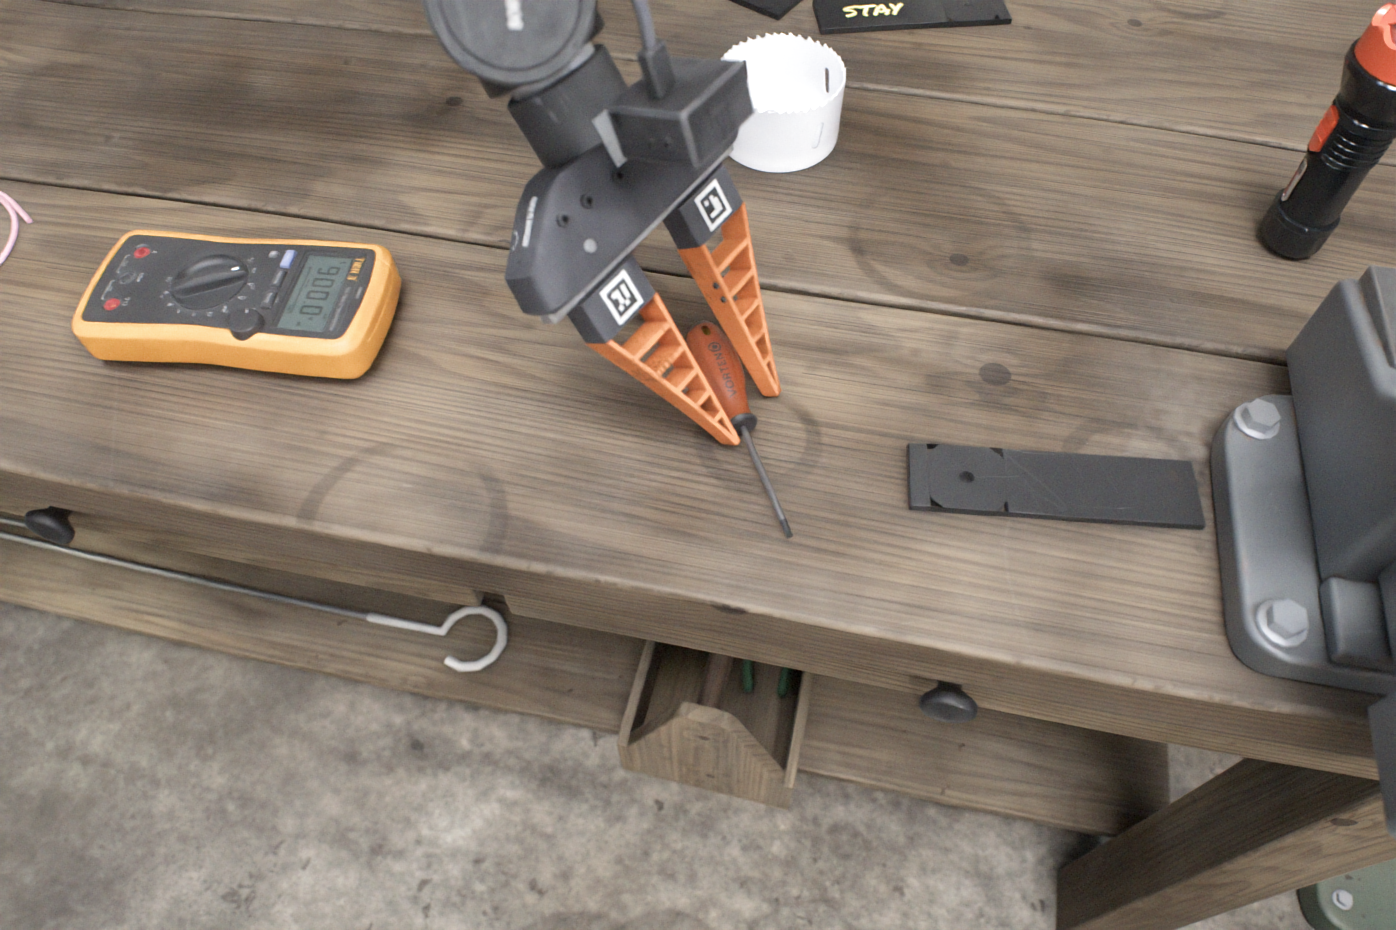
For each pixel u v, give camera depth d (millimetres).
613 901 1220
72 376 542
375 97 679
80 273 587
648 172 430
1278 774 736
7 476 519
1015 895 1219
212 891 1225
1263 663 432
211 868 1241
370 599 1233
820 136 619
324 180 631
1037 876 1232
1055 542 479
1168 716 461
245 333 507
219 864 1244
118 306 522
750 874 1236
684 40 713
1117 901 1012
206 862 1245
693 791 1293
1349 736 440
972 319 562
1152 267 583
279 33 725
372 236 602
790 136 608
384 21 731
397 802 1289
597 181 411
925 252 592
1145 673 442
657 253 593
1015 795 1094
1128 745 1124
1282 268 583
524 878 1235
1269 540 454
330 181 631
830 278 581
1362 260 587
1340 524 429
